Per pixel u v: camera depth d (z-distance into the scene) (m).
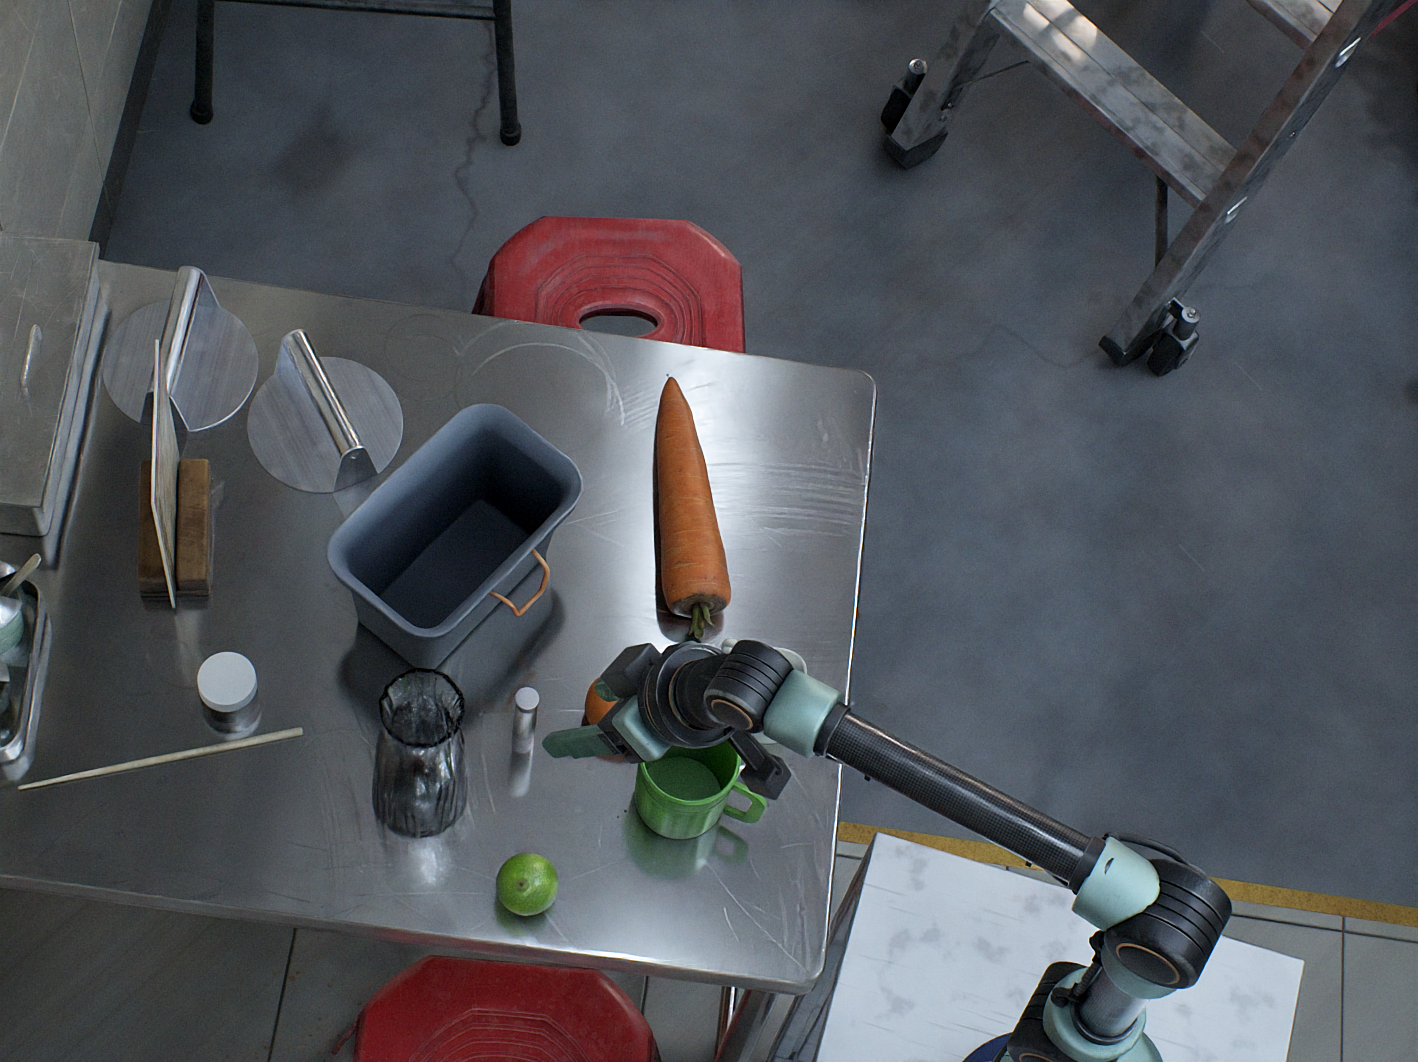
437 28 3.476
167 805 2.190
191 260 3.285
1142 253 3.424
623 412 2.395
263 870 2.173
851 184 3.428
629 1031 2.447
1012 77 3.529
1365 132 3.544
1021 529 3.227
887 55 3.526
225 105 3.391
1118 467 3.279
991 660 3.145
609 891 2.193
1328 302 3.417
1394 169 3.521
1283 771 3.117
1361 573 3.245
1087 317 3.372
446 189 3.366
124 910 2.911
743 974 2.173
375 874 2.180
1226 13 3.611
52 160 2.916
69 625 2.252
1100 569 3.213
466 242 3.334
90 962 2.882
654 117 3.446
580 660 2.282
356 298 2.421
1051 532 3.229
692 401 2.407
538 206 3.368
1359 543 3.263
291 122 3.389
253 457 2.339
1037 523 3.233
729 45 3.509
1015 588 3.191
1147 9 3.602
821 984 2.510
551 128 3.423
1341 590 3.232
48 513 2.275
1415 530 3.279
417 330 2.412
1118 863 1.609
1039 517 3.237
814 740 1.646
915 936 2.190
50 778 2.190
